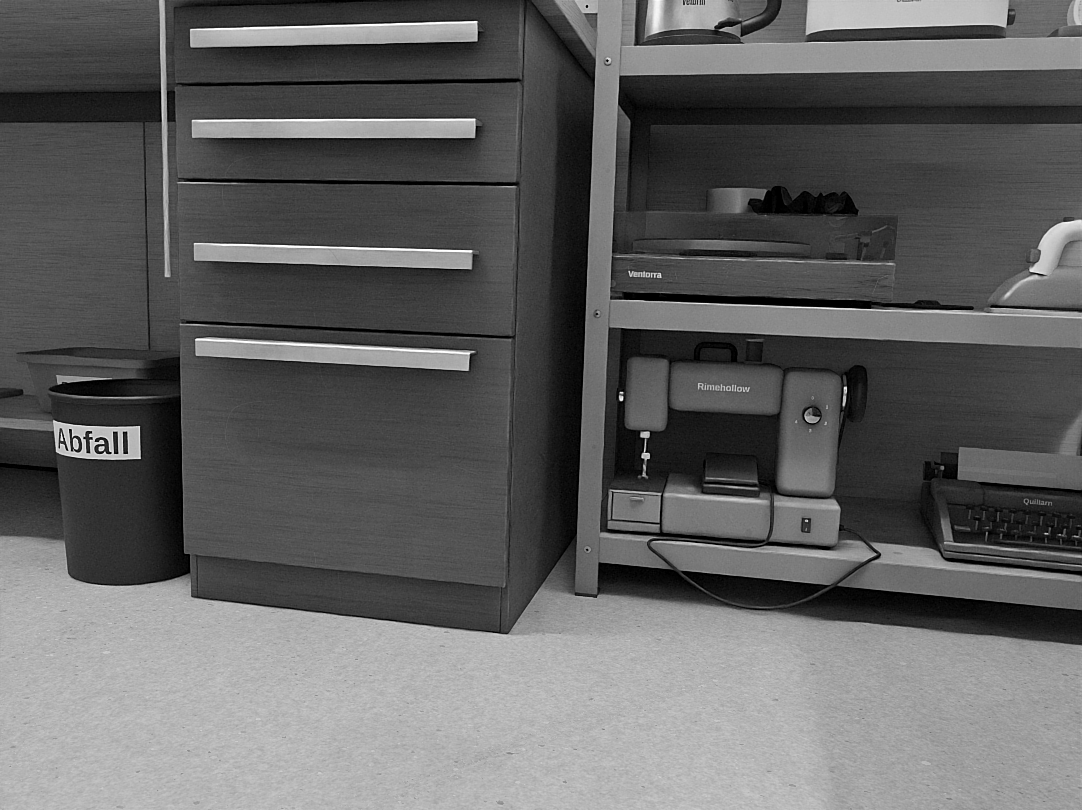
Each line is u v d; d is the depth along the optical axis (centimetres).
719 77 150.7
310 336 130.8
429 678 117.0
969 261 173.4
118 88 194.9
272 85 127.6
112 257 212.8
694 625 138.0
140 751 97.2
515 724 105.8
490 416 126.5
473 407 126.8
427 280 126.0
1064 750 103.9
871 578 138.8
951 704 114.5
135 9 133.6
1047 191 169.1
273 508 135.5
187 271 133.7
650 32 143.7
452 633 131.9
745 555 142.5
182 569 152.1
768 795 92.8
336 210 127.6
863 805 91.6
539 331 139.8
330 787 91.7
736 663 124.7
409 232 125.7
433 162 123.8
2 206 217.5
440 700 111.1
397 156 124.8
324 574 137.2
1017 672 124.8
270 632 130.0
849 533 153.9
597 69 138.1
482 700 111.4
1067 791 95.4
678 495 146.4
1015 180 170.0
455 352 123.0
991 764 100.3
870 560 138.5
